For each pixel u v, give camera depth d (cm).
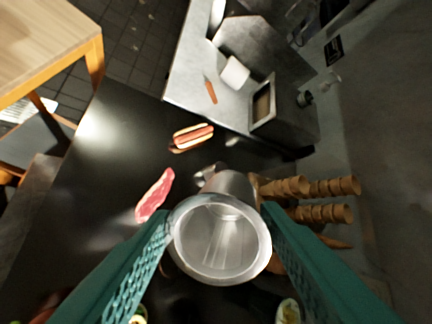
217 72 61.2
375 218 47.6
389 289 41.5
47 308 26.3
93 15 128.7
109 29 133.1
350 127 60.0
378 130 52.6
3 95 27.9
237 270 9.8
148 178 39.2
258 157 62.6
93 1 131.3
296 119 57.2
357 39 66.7
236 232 13.7
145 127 41.7
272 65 69.6
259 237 8.7
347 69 66.9
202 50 59.6
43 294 26.4
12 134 72.8
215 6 70.0
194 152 47.8
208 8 67.3
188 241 10.9
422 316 36.6
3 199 82.6
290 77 74.3
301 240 6.8
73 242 29.6
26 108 95.1
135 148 39.2
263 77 75.5
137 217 35.2
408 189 43.5
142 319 29.6
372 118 54.9
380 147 51.0
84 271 29.5
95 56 42.7
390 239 43.9
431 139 42.4
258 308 41.6
